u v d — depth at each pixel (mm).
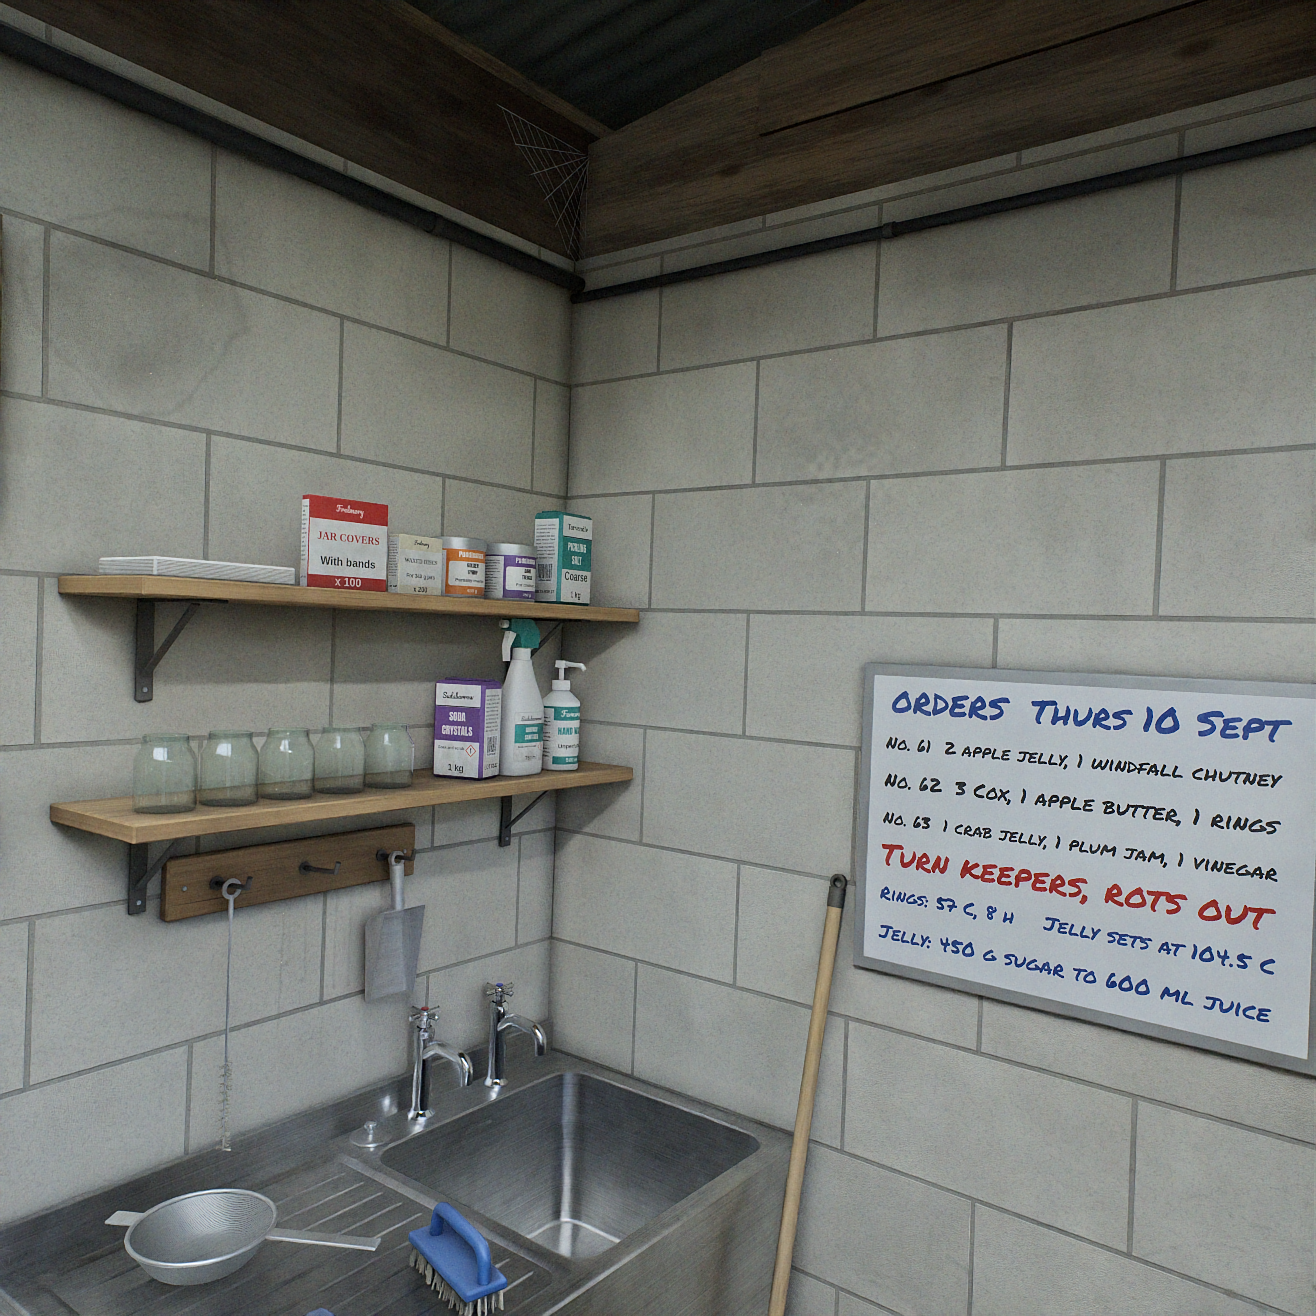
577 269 2205
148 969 1572
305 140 1717
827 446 1856
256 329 1662
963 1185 1706
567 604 1954
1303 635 1431
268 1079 1735
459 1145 1922
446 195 1943
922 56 1770
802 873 1882
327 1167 1737
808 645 1876
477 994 2085
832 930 1804
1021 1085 1651
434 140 1917
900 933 1752
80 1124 1508
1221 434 1490
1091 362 1594
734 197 1989
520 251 2051
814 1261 1865
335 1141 1810
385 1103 1900
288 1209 1611
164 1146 1604
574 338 2209
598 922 2163
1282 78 1462
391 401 1865
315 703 1771
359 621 1832
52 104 1425
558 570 1928
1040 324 1639
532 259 2073
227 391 1629
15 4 1388
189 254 1575
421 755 1950
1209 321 1500
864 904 1791
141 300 1523
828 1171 1849
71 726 1473
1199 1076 1504
